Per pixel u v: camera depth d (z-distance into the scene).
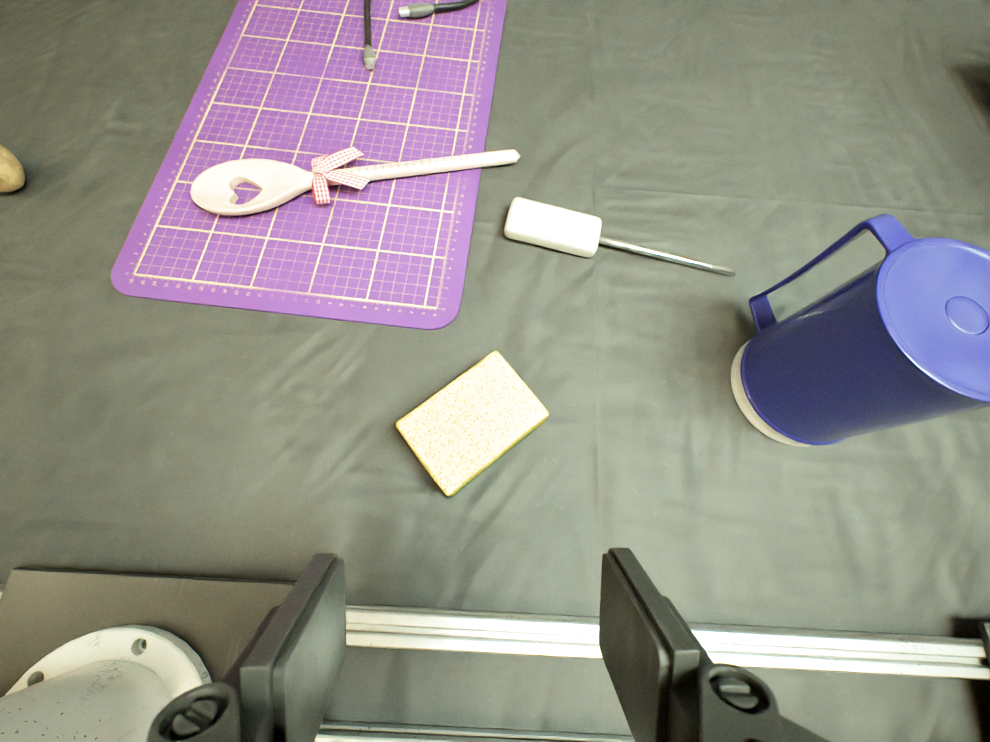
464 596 0.298
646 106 0.459
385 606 0.290
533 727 0.275
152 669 0.247
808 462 0.338
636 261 0.394
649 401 0.350
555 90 0.462
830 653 0.280
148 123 0.425
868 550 0.318
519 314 0.371
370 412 0.338
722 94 0.469
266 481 0.318
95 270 0.370
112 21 0.470
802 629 0.296
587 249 0.378
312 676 0.093
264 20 0.476
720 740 0.067
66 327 0.352
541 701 0.279
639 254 0.397
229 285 0.367
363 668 0.282
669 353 0.365
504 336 0.364
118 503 0.309
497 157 0.410
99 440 0.323
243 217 0.390
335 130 0.428
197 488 0.314
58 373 0.339
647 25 0.502
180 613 0.265
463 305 0.372
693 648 0.083
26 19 0.466
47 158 0.407
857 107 0.471
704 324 0.375
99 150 0.412
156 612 0.265
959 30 0.521
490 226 0.400
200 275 0.369
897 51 0.504
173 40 0.464
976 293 0.231
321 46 0.466
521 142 0.436
